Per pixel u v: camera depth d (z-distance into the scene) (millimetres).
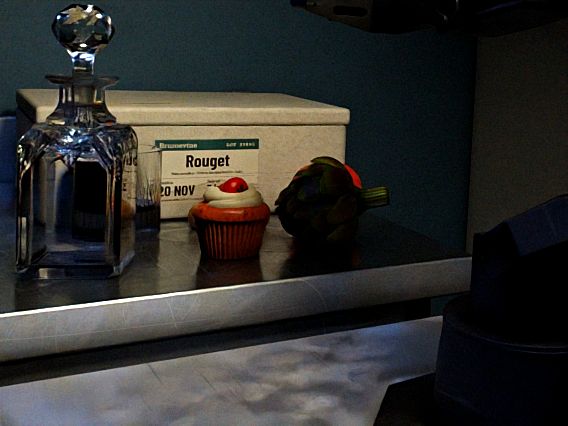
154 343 734
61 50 1204
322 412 603
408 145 1549
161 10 1277
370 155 1505
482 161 1596
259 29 1367
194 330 741
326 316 827
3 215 976
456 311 582
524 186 1493
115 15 1241
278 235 953
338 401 622
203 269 803
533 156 1473
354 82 1474
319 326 823
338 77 1455
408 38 1528
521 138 1501
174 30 1291
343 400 624
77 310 684
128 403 600
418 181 1568
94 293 714
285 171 1065
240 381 648
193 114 998
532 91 1476
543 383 522
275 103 1120
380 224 1038
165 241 899
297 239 897
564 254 540
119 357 718
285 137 1061
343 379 662
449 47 1580
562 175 1412
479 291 557
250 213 838
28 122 976
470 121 1624
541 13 555
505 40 1539
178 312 731
